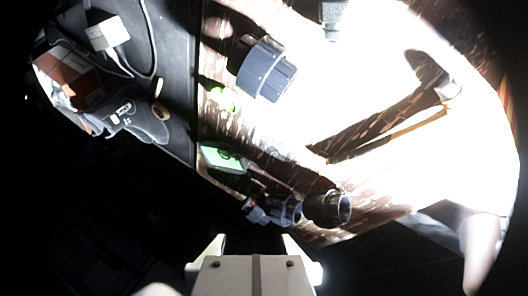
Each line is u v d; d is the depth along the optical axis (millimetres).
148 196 3877
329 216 549
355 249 2441
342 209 597
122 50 604
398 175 472
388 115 392
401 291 2664
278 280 156
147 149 3441
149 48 592
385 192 526
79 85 787
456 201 598
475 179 381
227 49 463
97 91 879
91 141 3897
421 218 717
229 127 649
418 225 747
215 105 611
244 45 354
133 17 536
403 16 279
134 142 3531
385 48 320
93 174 3861
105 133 708
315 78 414
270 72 351
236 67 368
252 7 375
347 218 571
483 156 345
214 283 151
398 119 388
